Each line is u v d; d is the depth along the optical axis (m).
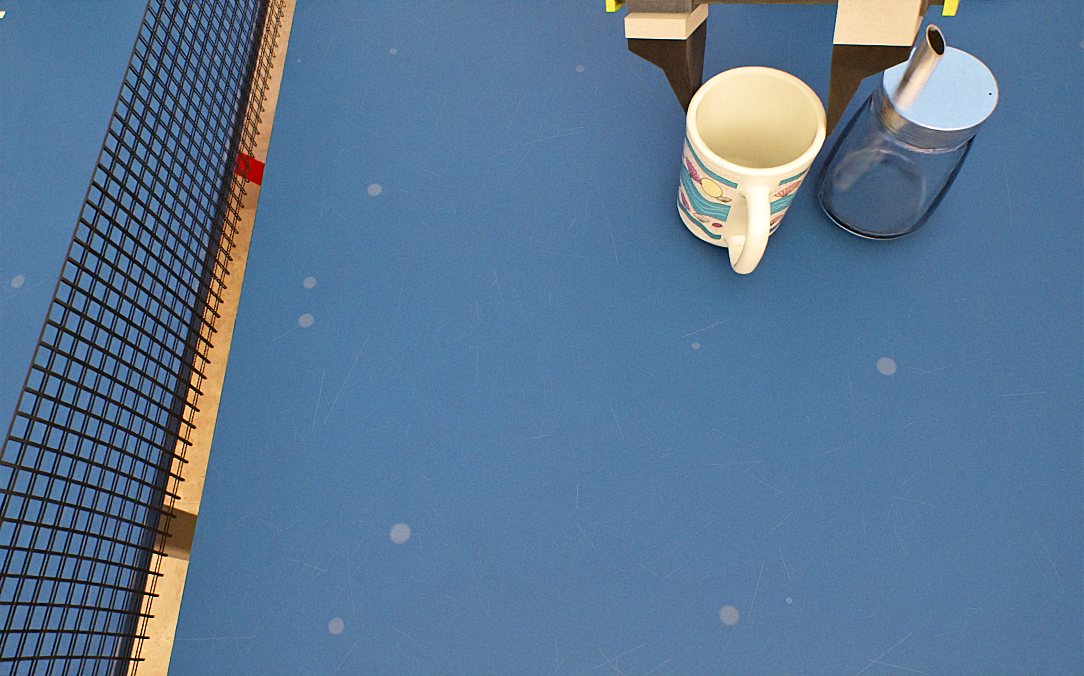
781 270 0.487
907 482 0.426
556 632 0.409
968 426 0.436
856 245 0.489
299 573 0.433
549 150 0.540
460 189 0.533
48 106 0.598
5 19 0.643
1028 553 0.406
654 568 0.419
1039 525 0.411
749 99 0.458
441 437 0.460
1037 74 0.533
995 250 0.480
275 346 0.494
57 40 0.627
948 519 0.416
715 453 0.442
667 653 0.401
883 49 0.363
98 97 0.597
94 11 0.638
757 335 0.470
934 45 0.395
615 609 0.412
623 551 0.424
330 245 0.523
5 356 0.508
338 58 0.593
